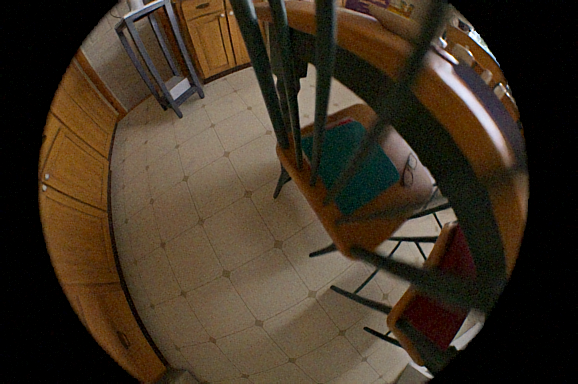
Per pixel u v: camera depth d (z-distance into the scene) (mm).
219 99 1119
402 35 88
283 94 373
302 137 391
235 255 683
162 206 766
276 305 591
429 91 63
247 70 1311
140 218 728
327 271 656
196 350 440
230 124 998
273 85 210
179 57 1114
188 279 618
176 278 612
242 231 730
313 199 331
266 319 559
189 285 605
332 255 686
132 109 1194
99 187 606
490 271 60
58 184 233
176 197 791
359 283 623
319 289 621
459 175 106
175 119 1049
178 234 709
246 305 586
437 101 61
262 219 755
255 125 990
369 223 309
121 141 998
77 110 405
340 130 401
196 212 761
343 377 371
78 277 197
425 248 665
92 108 602
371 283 618
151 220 728
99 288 298
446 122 62
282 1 62
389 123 66
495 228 62
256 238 719
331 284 629
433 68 54
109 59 570
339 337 505
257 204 785
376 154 373
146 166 875
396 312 225
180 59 1141
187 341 459
